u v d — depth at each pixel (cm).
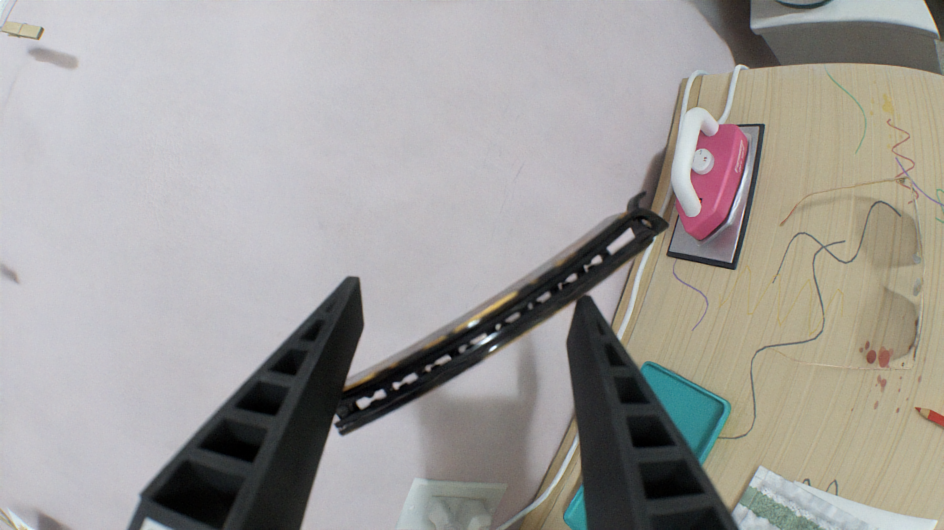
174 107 25.2
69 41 19.3
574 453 42.1
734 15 49.5
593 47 39.0
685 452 7.1
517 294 10.7
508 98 36.1
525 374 41.6
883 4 19.0
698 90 41.2
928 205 15.2
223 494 6.9
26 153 19.4
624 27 40.4
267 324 30.9
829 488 18.0
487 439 41.1
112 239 24.6
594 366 9.8
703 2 45.9
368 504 36.9
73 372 23.8
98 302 24.6
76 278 23.5
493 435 41.3
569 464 42.1
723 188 32.5
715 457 28.3
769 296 28.9
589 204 41.5
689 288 36.7
